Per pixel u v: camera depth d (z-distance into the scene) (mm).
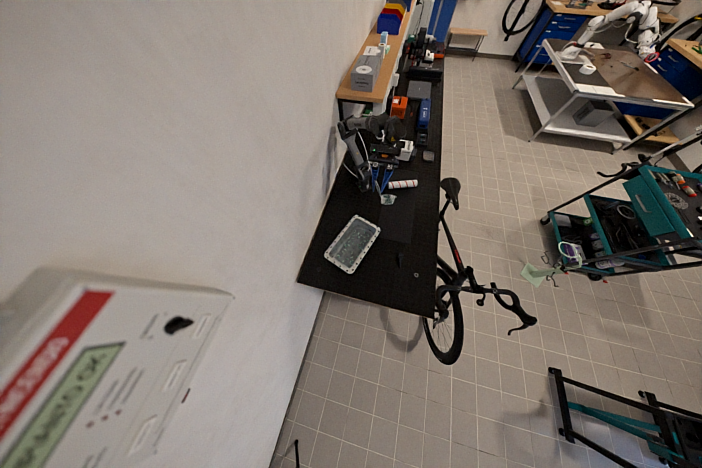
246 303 549
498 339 1491
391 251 939
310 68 612
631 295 1617
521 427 1240
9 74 146
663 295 1608
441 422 1266
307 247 968
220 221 394
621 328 1499
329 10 647
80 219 203
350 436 1244
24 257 172
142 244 266
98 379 201
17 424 151
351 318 1593
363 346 1493
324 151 907
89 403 197
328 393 1357
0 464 145
